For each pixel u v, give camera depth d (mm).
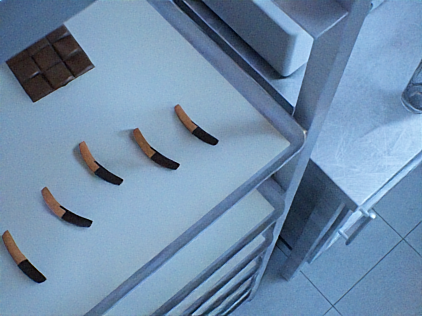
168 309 660
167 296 669
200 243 695
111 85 567
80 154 537
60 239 504
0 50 171
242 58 561
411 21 1027
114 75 572
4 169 531
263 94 549
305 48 924
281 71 958
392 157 918
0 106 558
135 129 540
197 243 695
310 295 1711
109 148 539
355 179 903
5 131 547
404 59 994
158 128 548
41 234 505
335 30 401
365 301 1704
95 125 549
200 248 693
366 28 1021
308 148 607
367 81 976
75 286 487
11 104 559
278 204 713
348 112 951
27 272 483
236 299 1222
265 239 891
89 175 528
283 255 1761
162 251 500
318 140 931
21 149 539
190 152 538
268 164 533
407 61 992
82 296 483
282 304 1701
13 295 484
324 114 539
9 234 500
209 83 568
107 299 483
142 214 513
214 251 691
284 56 914
